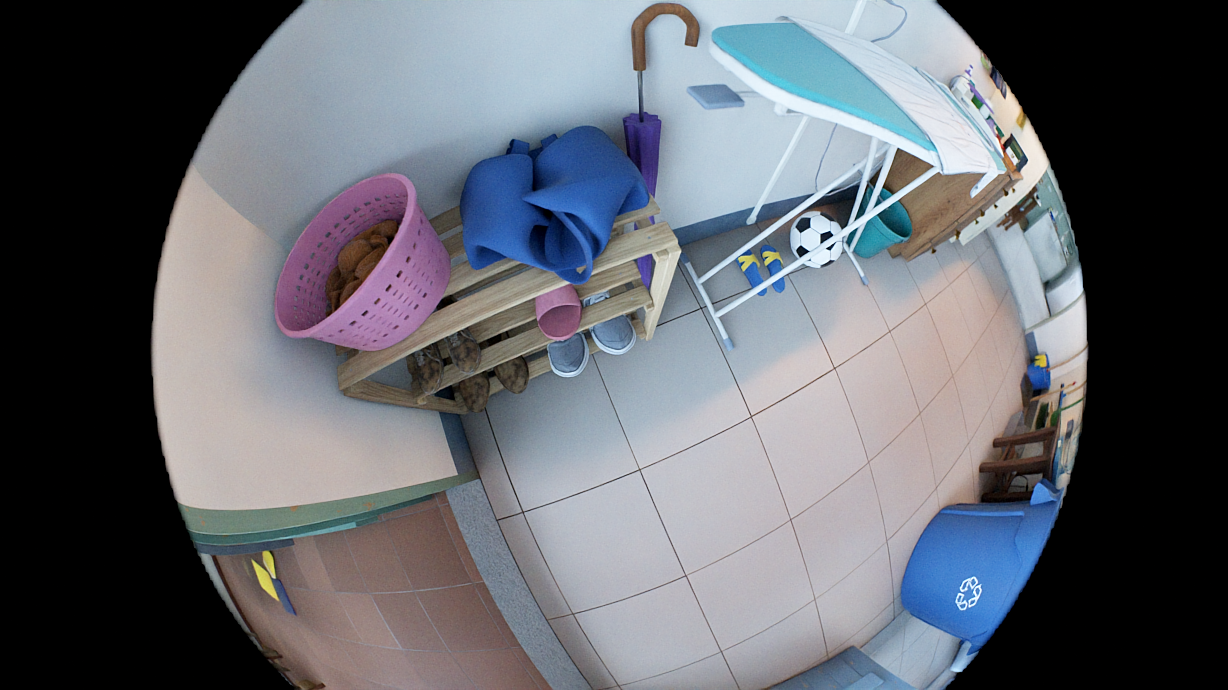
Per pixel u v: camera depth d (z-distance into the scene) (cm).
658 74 41.7
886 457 90.5
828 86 20.0
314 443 34.2
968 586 35.3
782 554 83.9
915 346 101.4
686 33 32.2
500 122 41.0
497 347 69.3
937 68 31.2
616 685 71.0
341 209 35.9
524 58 31.5
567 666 73.5
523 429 95.4
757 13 29.7
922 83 26.8
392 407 61.8
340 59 15.8
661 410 96.8
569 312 68.8
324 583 74.1
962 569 44.1
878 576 77.6
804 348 101.5
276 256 32.3
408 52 21.8
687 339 102.3
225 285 19.1
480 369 68.1
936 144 18.9
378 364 44.4
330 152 27.6
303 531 33.6
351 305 29.3
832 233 89.6
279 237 32.1
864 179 60.4
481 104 36.1
